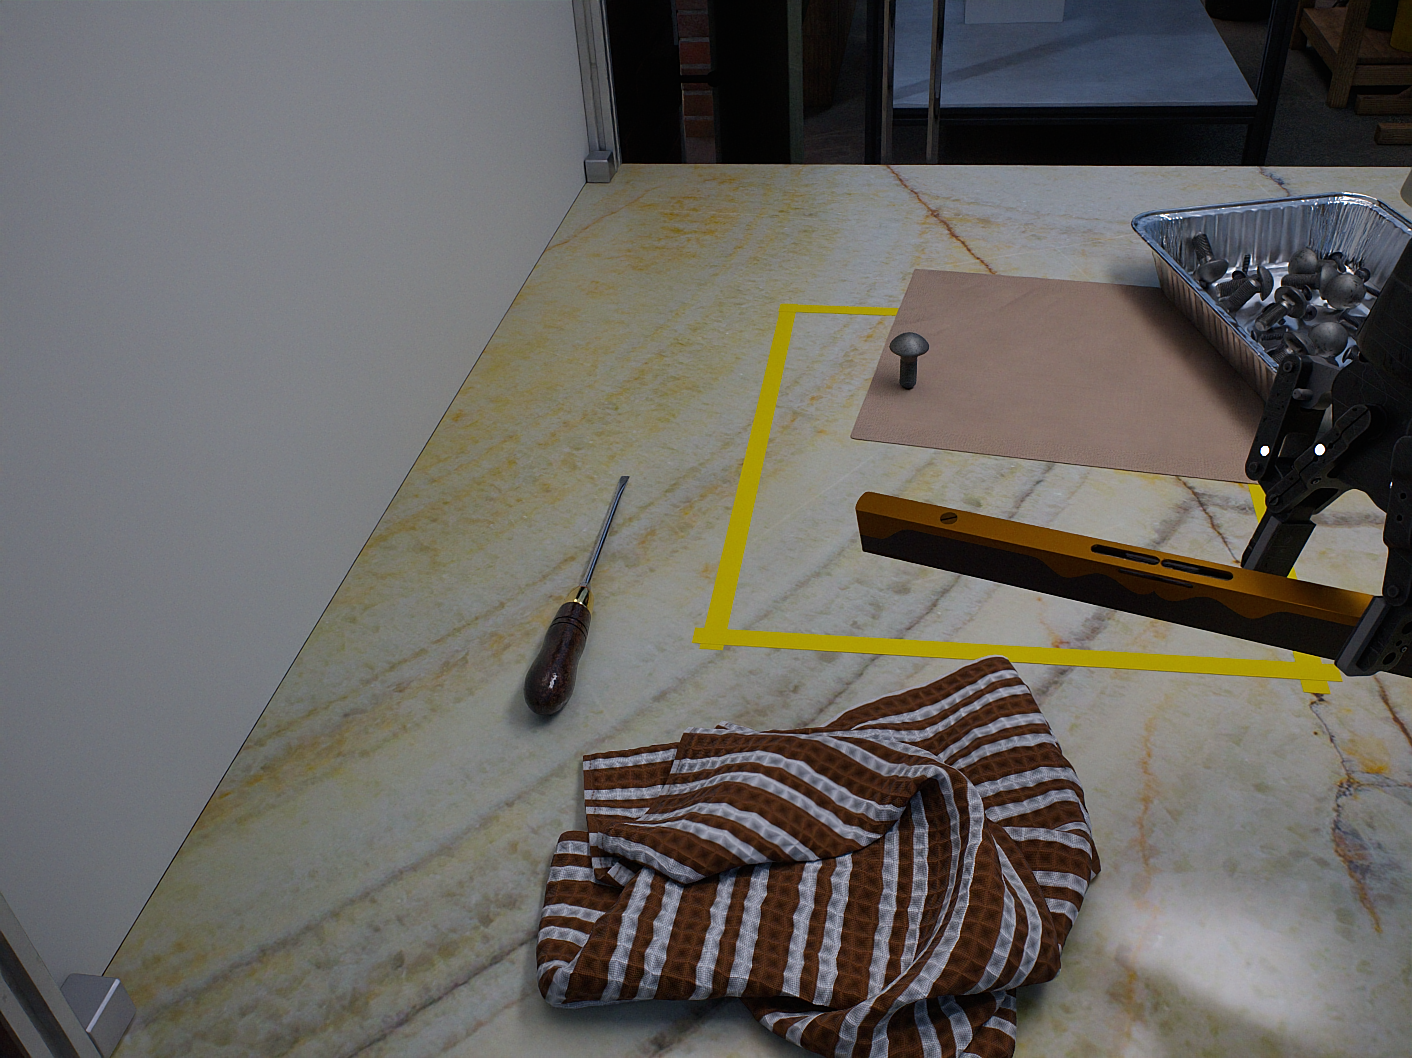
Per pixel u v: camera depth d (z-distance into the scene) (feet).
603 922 1.997
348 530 2.943
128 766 2.157
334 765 2.467
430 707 2.581
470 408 3.514
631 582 2.866
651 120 7.675
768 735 2.276
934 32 8.690
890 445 3.250
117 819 2.134
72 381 1.967
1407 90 11.782
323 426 2.795
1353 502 2.951
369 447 3.032
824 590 2.805
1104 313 3.737
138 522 2.150
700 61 12.017
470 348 3.667
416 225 3.242
